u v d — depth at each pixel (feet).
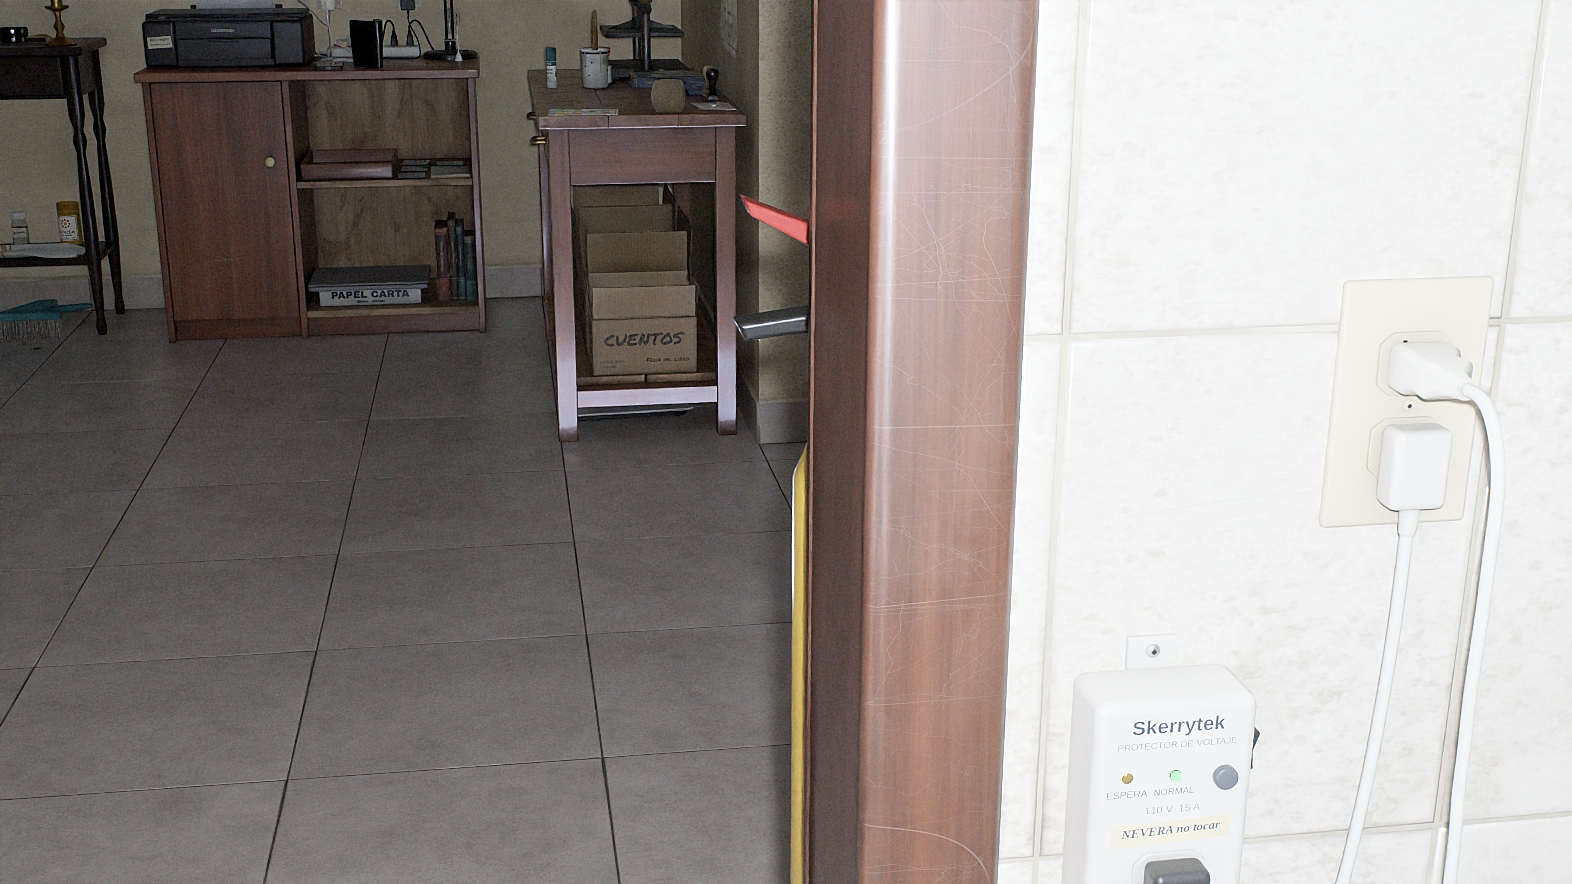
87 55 15.917
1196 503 2.540
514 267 17.548
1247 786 2.554
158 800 7.863
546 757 8.270
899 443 2.414
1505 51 2.405
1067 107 2.331
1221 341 2.470
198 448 12.838
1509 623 2.687
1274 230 2.430
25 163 16.535
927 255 2.339
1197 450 2.515
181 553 10.802
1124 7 2.302
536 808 7.809
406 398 14.123
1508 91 2.423
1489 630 2.685
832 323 2.693
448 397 14.155
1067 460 2.487
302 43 15.504
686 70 14.612
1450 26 2.381
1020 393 2.431
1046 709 2.611
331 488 11.990
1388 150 2.421
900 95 2.268
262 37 15.431
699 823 7.688
